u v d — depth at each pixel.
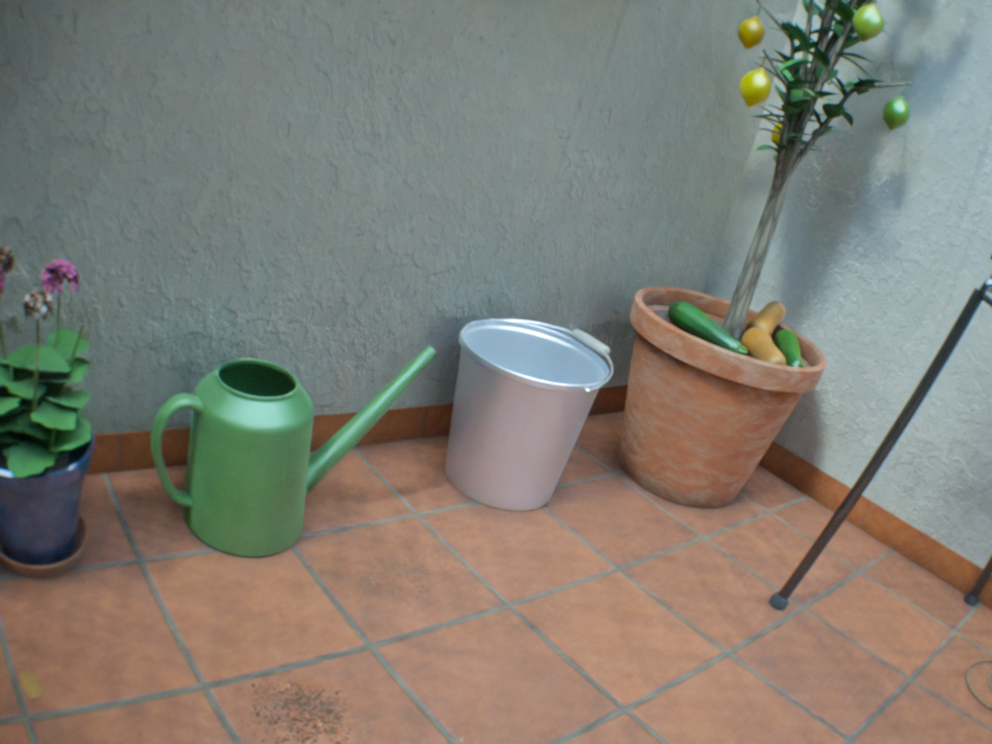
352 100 1.118
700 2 1.543
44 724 0.594
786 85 1.403
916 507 1.627
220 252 1.064
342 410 1.352
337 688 0.854
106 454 1.030
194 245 1.028
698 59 1.614
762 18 1.701
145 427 1.073
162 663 0.767
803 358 1.691
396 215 1.268
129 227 0.940
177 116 0.928
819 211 1.768
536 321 1.611
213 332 1.107
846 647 1.256
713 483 1.568
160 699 0.716
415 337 1.406
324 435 1.339
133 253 0.959
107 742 0.622
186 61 0.902
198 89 0.934
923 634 1.351
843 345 1.740
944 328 1.581
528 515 1.380
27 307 0.671
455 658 0.981
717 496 1.594
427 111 1.223
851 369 1.729
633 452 1.610
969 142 1.522
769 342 1.536
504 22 1.246
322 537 1.123
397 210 1.265
